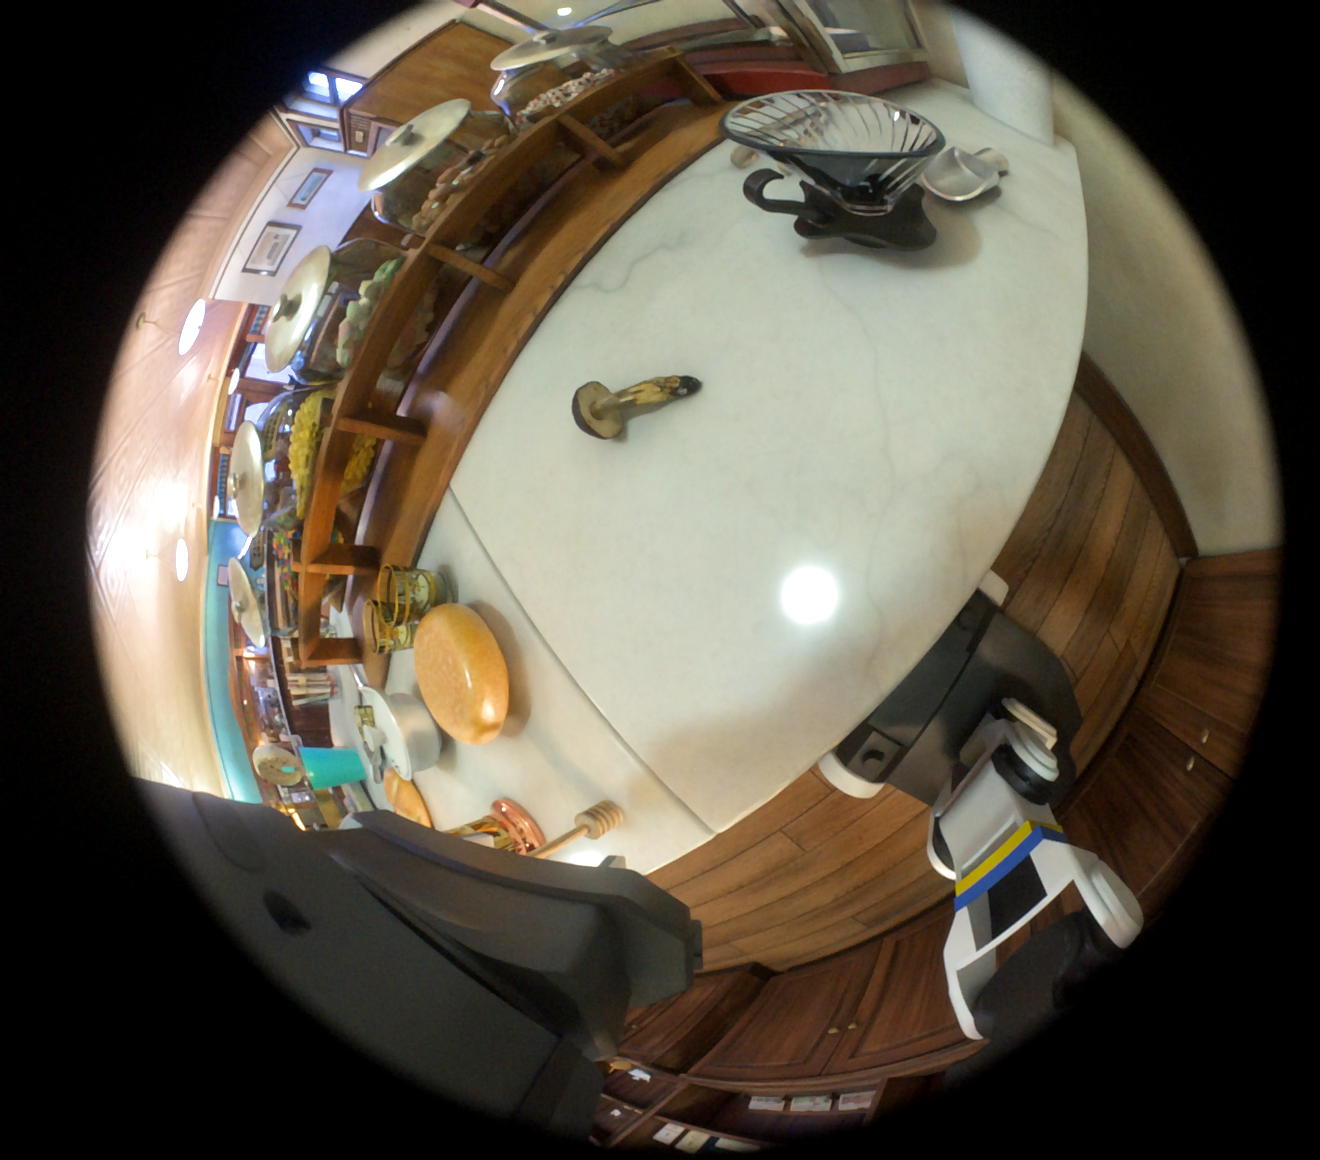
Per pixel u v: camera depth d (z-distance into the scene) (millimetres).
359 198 1410
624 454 232
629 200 240
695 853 1137
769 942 952
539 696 253
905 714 745
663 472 219
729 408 204
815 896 924
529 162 199
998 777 290
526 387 279
